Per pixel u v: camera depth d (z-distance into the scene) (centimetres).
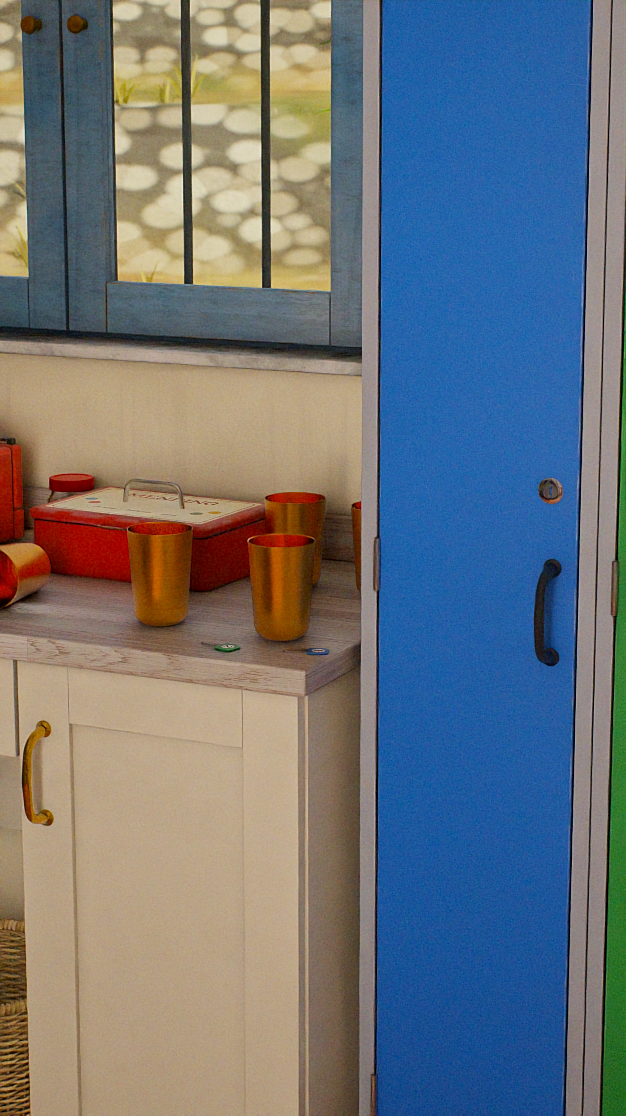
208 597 286.2
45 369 323.2
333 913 269.2
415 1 244.1
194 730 262.3
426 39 244.4
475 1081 266.7
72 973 276.6
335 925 270.1
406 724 261.5
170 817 267.0
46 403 324.3
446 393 251.4
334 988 271.5
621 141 237.4
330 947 269.4
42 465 326.6
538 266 244.0
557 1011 260.3
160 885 269.5
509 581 252.5
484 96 242.9
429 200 247.9
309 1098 267.9
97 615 277.1
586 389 244.3
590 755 252.4
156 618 270.0
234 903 265.5
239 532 293.6
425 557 256.4
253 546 262.0
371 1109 273.0
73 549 296.8
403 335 252.3
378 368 254.6
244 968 266.7
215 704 260.4
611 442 244.2
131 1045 275.9
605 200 239.4
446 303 249.3
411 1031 269.1
